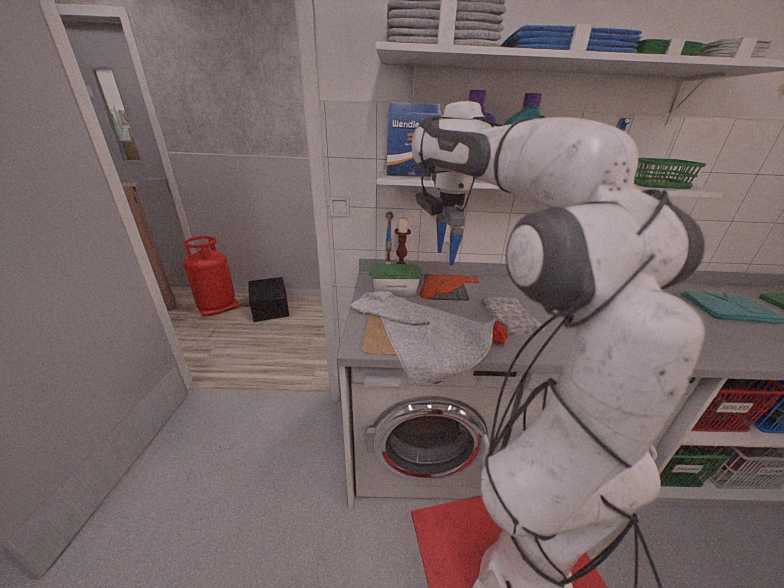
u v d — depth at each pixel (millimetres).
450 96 1238
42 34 1125
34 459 1168
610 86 1220
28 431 1144
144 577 1231
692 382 1135
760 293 1514
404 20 913
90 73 2365
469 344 1082
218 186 2670
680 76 1187
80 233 1291
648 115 1262
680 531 1440
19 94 1068
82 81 1318
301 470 1621
